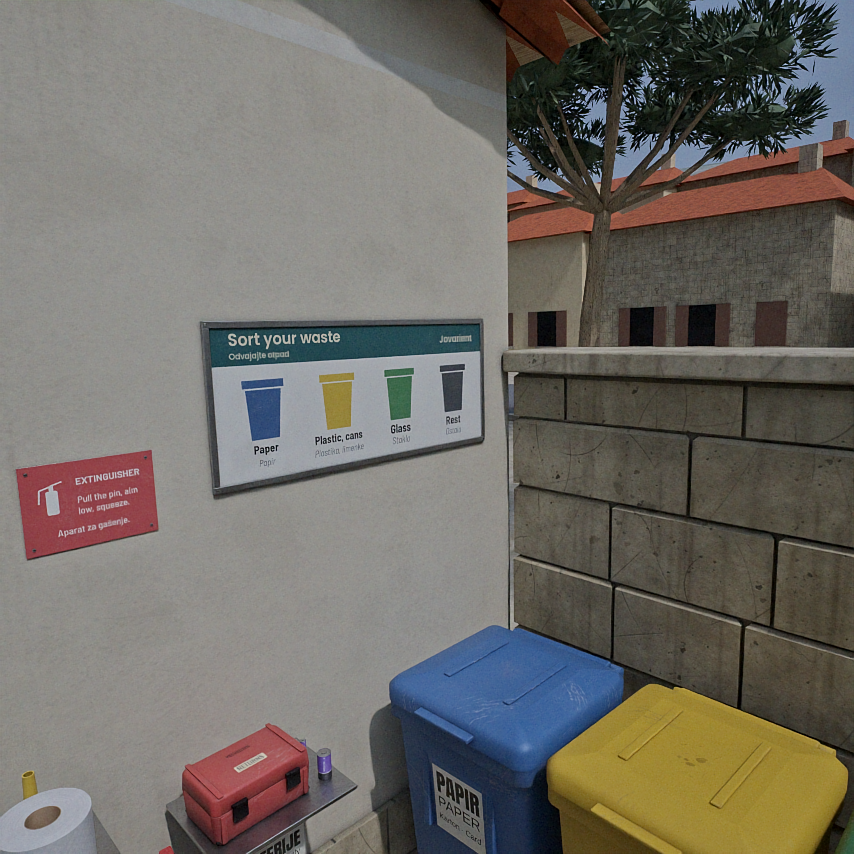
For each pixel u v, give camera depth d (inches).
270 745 58.69
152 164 52.80
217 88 55.94
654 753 55.94
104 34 49.54
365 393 69.75
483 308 81.91
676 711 61.51
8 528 48.04
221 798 52.26
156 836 58.12
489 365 83.66
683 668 72.63
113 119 50.50
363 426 69.96
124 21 50.43
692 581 70.78
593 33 79.73
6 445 47.49
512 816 60.82
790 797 50.74
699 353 66.40
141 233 52.68
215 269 57.25
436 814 69.22
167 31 52.69
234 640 61.78
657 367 69.69
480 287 81.18
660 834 48.54
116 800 55.36
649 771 53.70
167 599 56.89
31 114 46.74
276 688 65.54
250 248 59.37
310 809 56.51
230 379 58.88
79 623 52.05
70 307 49.59
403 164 70.90
